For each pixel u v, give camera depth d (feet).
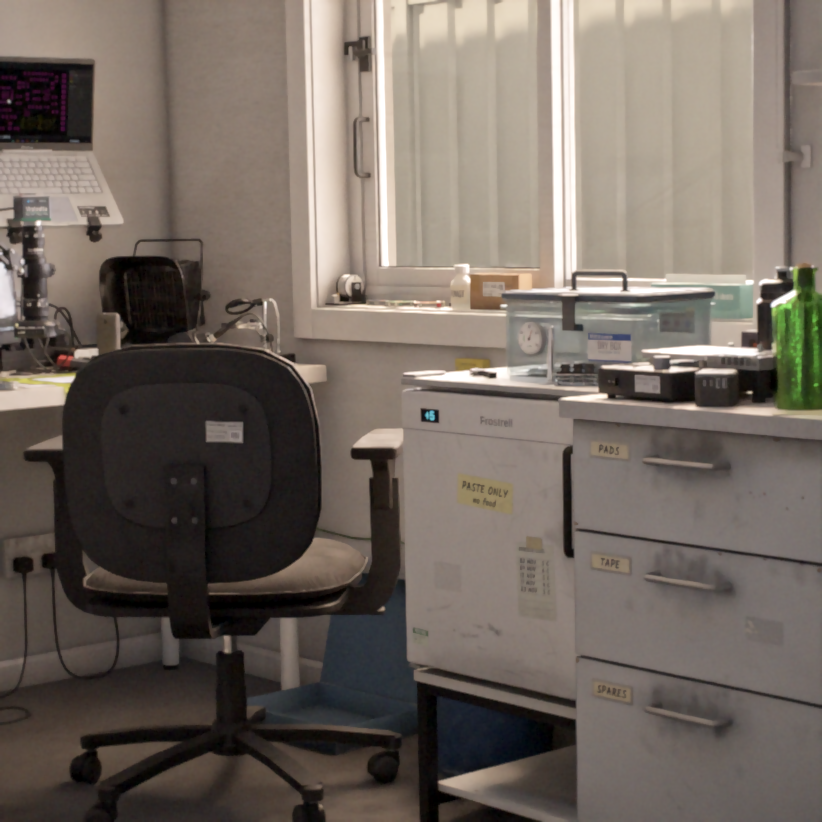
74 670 15.330
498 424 10.604
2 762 12.953
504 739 12.170
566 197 13.077
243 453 10.867
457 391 11.061
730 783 9.164
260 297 14.913
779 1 11.059
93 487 11.039
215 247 15.291
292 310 14.635
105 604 11.515
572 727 10.476
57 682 15.168
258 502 10.924
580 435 9.711
